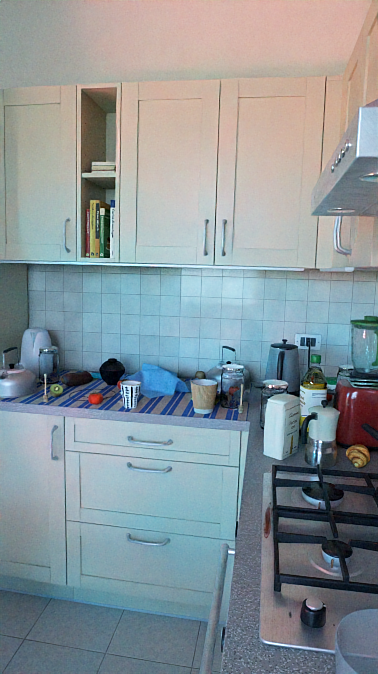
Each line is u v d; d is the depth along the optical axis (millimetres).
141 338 2340
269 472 1254
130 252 1954
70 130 1928
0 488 1937
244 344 2259
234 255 1886
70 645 1775
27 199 2006
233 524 1779
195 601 1849
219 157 1845
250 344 2254
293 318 2205
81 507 1883
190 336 2297
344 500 1086
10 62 2274
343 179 688
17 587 2056
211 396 1736
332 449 1293
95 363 2398
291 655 648
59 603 2001
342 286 2149
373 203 910
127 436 1800
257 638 678
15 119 1968
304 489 1090
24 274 2359
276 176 1827
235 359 2087
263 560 857
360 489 1074
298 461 1332
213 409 1805
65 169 1953
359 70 1394
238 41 2090
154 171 1902
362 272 2127
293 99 1779
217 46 2108
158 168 1898
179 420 1720
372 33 1259
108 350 2377
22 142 1977
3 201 2017
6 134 1984
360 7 1990
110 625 1885
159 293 2295
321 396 1488
